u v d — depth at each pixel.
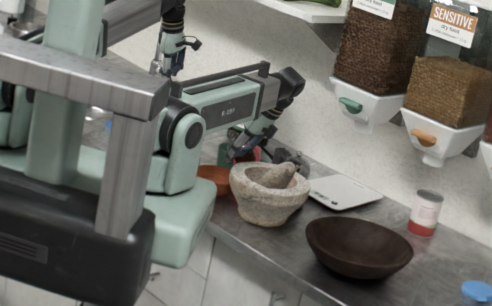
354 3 2.285
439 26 2.116
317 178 2.422
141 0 2.089
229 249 2.038
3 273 1.458
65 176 1.564
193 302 2.119
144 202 1.593
